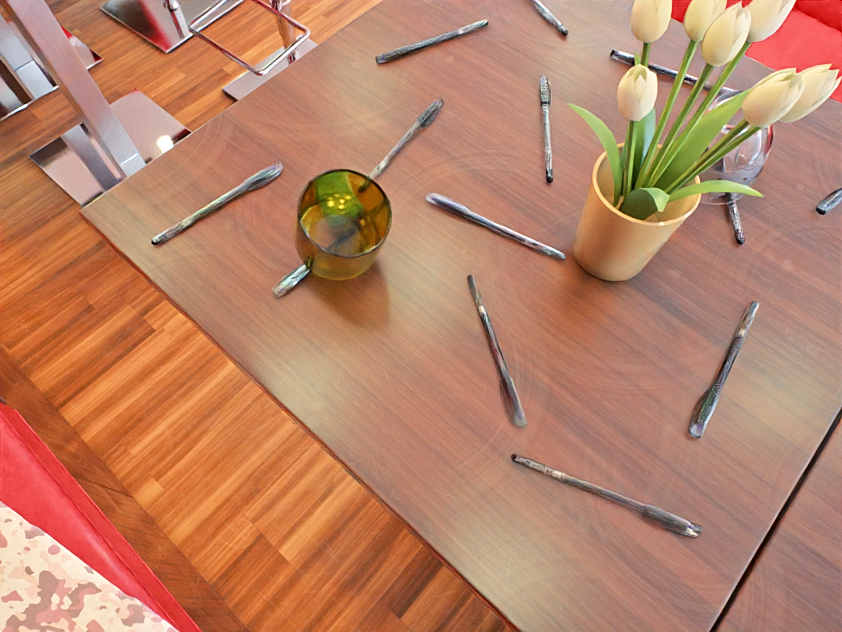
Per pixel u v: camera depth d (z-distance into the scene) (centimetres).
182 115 204.8
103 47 220.1
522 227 56.4
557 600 41.7
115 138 185.8
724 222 56.7
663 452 46.5
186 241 55.5
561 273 54.0
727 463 46.2
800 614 41.4
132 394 158.4
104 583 72.4
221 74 214.1
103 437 153.1
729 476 45.7
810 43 97.4
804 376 49.5
